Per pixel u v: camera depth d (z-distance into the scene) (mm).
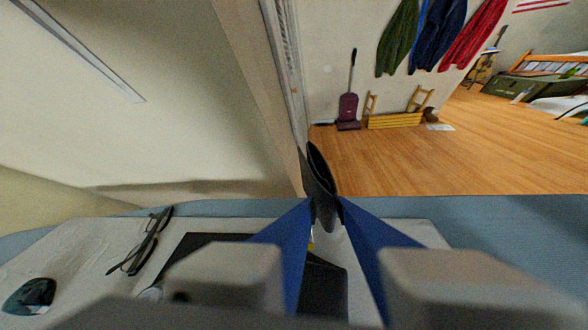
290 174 395
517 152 1291
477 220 220
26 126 256
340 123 2064
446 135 1638
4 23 139
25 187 413
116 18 133
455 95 2603
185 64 163
